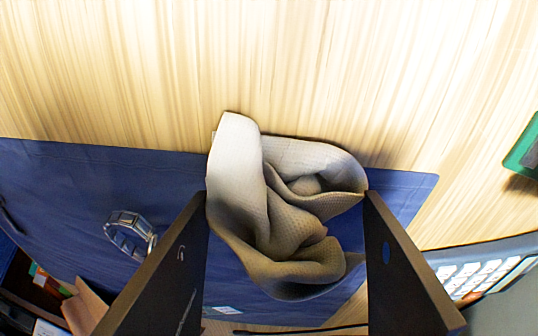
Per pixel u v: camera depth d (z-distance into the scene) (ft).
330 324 1.004
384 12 0.237
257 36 0.269
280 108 0.329
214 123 0.351
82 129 0.370
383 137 0.346
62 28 0.256
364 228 0.341
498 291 0.654
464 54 0.250
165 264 0.218
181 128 0.359
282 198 0.322
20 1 0.219
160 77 0.308
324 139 0.357
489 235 0.511
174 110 0.340
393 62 0.274
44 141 0.389
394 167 0.381
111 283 0.858
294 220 0.303
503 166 0.347
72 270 0.853
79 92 0.323
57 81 0.310
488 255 0.497
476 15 0.214
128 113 0.346
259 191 0.302
